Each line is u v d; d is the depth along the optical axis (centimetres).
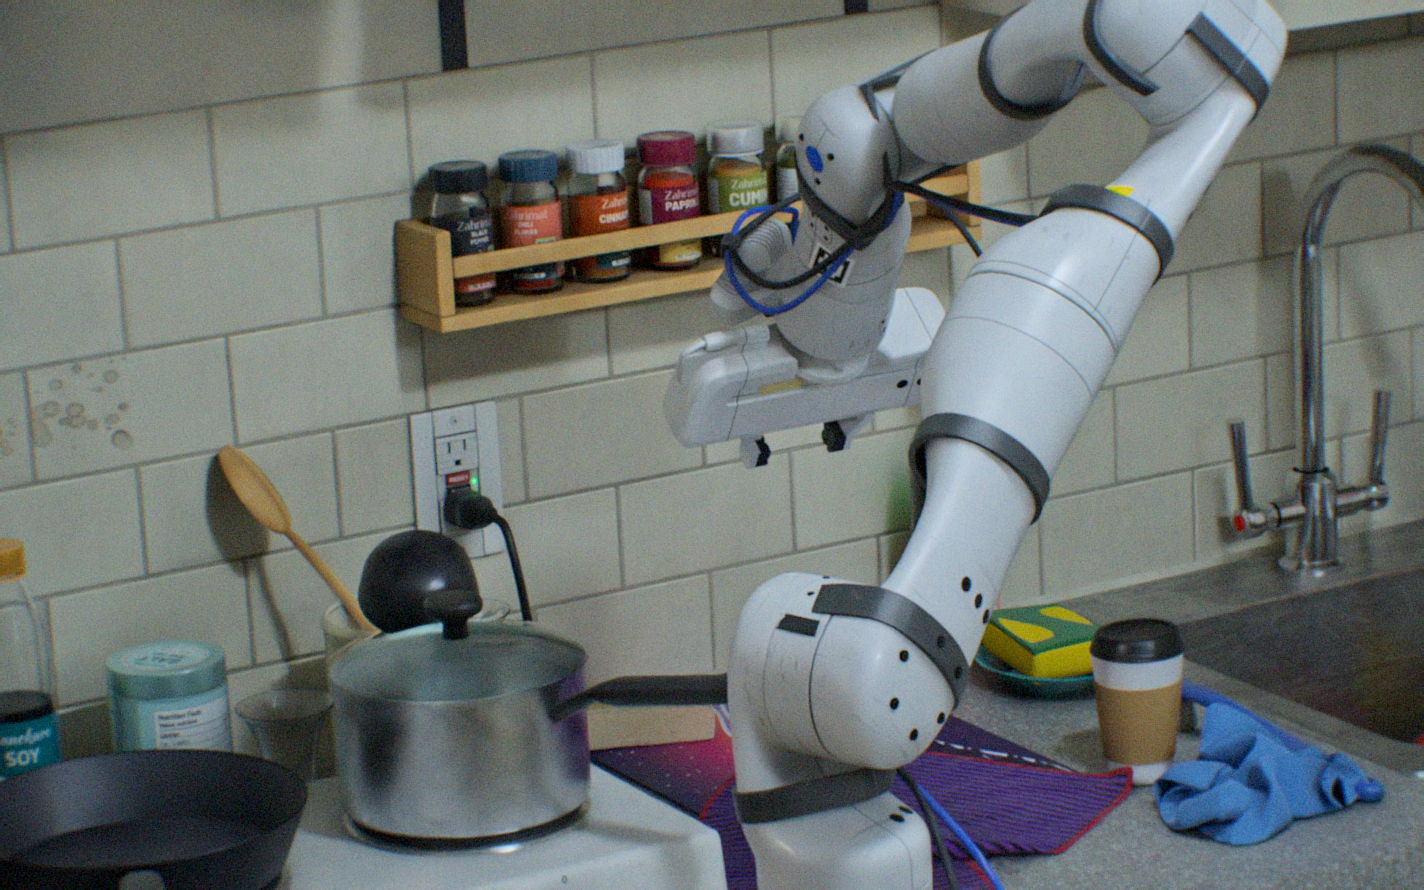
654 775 298.7
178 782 268.5
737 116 313.1
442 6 299.3
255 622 300.8
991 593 218.0
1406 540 347.2
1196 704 309.0
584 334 310.0
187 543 296.8
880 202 264.2
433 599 267.1
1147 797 289.8
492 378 306.8
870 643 211.9
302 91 295.2
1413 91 345.4
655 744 305.4
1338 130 342.3
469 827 262.7
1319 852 277.5
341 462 301.8
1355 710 338.8
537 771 263.6
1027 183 327.8
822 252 264.0
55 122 286.5
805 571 323.9
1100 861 278.0
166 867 248.7
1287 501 337.6
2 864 250.2
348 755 265.7
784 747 217.6
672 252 306.3
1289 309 343.2
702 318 314.9
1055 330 220.6
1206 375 340.1
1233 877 273.9
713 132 307.8
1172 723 291.2
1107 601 334.7
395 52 298.5
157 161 290.1
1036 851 279.1
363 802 265.2
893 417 325.4
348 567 303.7
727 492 319.0
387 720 262.0
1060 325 220.7
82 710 295.2
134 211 290.0
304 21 294.5
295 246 296.7
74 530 292.3
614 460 313.4
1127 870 276.1
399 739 262.0
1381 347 348.9
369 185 298.7
